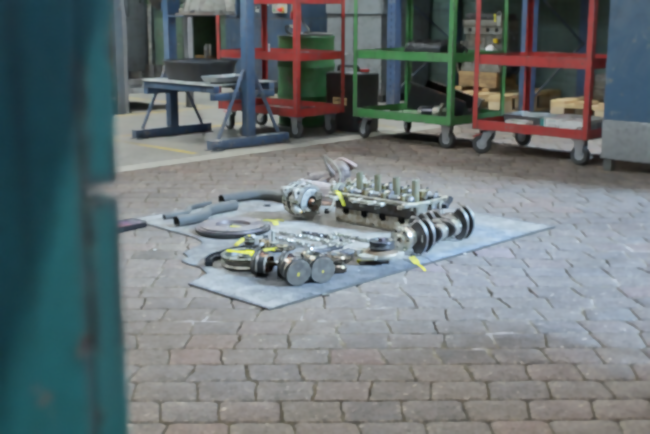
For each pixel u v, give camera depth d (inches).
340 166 150.05
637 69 171.87
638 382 77.81
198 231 126.80
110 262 12.47
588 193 157.45
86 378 12.27
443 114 214.23
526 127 190.99
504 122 194.41
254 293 101.11
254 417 71.07
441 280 106.97
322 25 334.71
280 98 246.15
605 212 143.07
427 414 71.61
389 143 215.48
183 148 207.20
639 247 121.91
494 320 93.52
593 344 86.64
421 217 120.97
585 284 105.51
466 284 105.45
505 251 119.80
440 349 85.34
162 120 258.83
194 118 263.64
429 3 316.43
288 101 243.04
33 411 11.79
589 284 105.51
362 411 72.15
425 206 127.36
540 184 165.44
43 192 11.45
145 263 113.85
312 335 88.94
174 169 180.46
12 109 11.01
